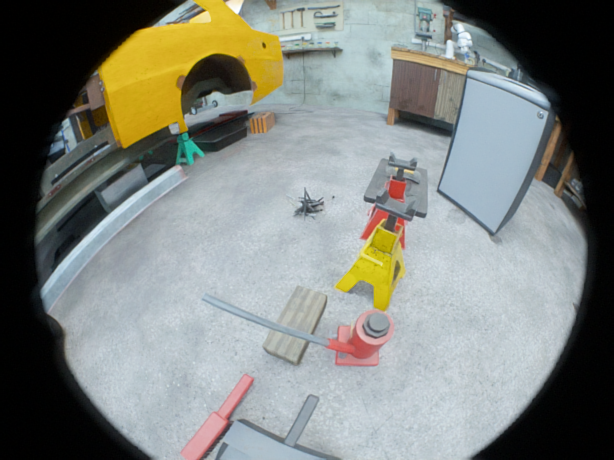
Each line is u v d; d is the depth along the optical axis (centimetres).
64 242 79.0
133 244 79.5
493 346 44.8
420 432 32.0
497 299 56.3
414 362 46.5
